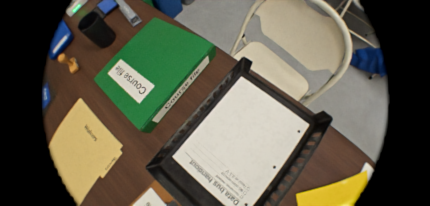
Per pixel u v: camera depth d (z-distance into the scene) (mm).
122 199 344
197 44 414
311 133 355
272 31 616
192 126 386
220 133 376
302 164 296
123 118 410
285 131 368
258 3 574
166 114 405
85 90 447
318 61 541
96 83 452
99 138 394
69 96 445
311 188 326
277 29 600
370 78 1139
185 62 397
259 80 406
